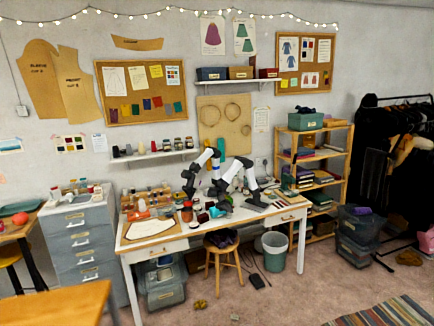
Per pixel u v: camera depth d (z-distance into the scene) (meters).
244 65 2.111
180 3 1.808
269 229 2.644
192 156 2.182
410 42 2.692
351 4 2.305
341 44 2.391
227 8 1.932
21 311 0.833
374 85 2.687
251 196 2.098
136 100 1.879
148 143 2.016
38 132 1.729
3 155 1.696
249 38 2.057
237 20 1.983
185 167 2.189
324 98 2.503
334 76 2.469
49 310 0.831
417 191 1.944
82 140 1.840
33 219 1.605
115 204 2.013
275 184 2.317
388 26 2.527
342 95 2.573
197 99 2.030
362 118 2.500
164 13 1.791
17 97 1.632
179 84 1.955
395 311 1.797
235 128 2.225
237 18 1.979
